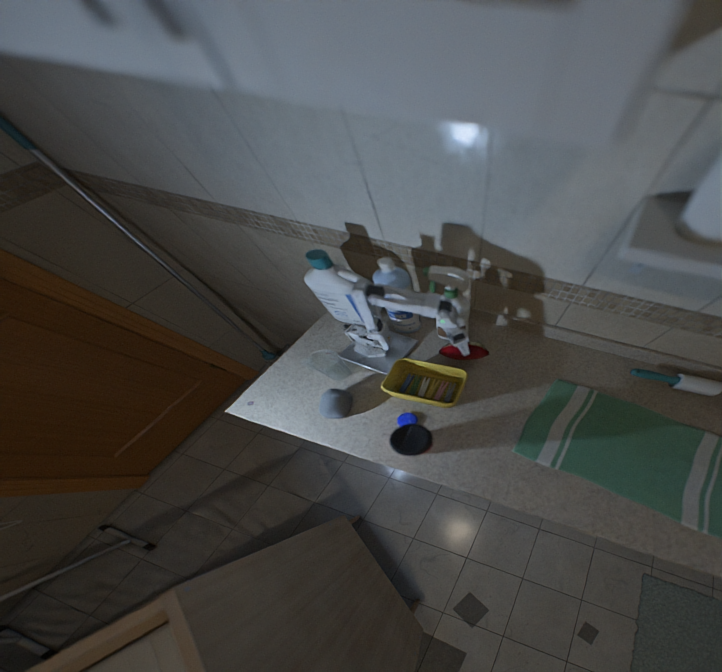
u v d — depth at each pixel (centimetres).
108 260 90.2
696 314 51.8
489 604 114.6
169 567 117.9
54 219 77.4
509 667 105.5
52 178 74.1
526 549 124.4
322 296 62.3
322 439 58.3
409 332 71.5
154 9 13.3
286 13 14.3
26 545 105.2
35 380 88.8
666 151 31.1
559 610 114.2
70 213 79.3
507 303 66.4
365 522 128.0
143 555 119.8
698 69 25.1
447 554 122.7
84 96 47.9
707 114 27.5
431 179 42.7
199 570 117.7
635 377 67.7
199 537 123.5
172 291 109.4
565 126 15.1
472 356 65.1
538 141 33.9
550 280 55.1
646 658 107.4
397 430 47.4
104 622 109.0
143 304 103.2
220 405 154.3
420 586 116.9
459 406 62.8
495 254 53.1
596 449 58.4
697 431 60.7
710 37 23.3
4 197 69.4
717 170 25.6
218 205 64.9
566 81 13.5
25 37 19.7
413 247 58.1
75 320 90.0
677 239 31.3
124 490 128.1
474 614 112.9
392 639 78.9
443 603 114.4
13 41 20.2
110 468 119.1
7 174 68.3
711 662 107.3
